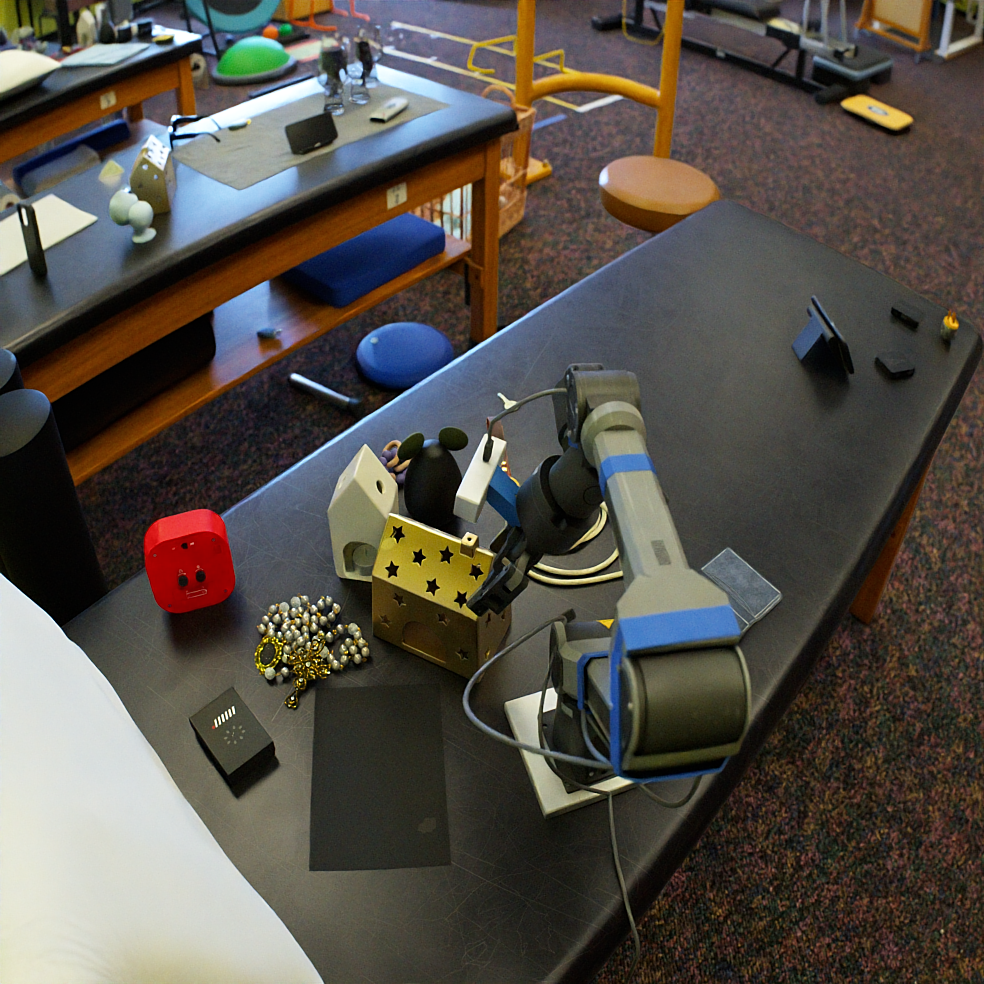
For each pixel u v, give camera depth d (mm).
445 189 2333
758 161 4282
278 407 2629
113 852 479
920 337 1544
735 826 1652
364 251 2511
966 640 1983
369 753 896
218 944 534
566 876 800
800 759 1761
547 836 831
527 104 3732
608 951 764
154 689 941
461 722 929
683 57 5784
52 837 428
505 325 2977
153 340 1800
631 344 1468
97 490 2345
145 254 1719
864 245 3624
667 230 1813
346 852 812
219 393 2126
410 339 2795
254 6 5929
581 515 804
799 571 1094
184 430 2545
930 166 4589
